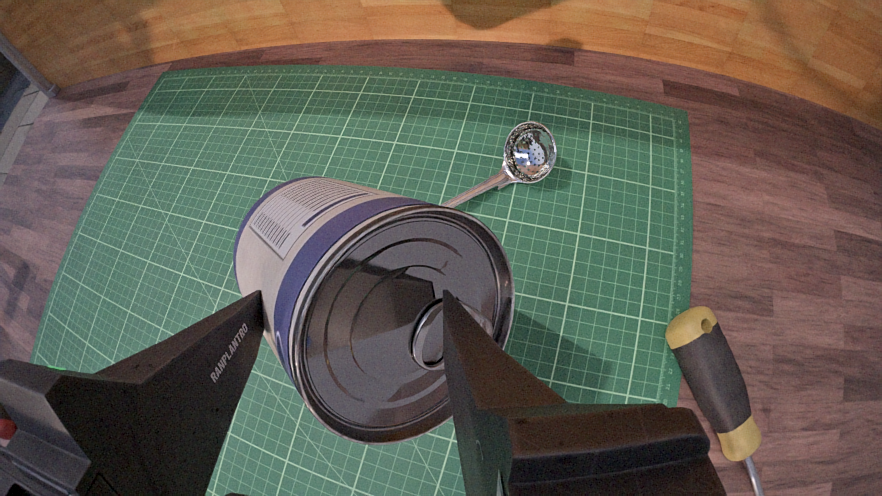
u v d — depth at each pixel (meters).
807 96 0.279
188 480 0.082
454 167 0.309
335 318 0.107
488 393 0.072
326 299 0.104
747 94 0.296
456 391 0.093
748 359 0.218
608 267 0.260
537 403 0.068
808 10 0.201
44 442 0.054
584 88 0.323
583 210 0.278
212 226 0.329
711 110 0.295
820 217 0.240
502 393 0.072
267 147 0.351
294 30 0.392
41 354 0.315
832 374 0.195
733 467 0.193
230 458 0.249
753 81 0.298
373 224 0.102
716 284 0.243
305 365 0.104
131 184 0.374
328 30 0.386
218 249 0.318
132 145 0.401
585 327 0.248
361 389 0.117
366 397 0.119
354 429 0.118
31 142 0.499
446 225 0.120
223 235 0.323
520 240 0.278
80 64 0.476
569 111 0.312
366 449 0.241
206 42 0.422
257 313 0.121
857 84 0.229
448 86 0.342
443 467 0.229
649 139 0.291
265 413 0.259
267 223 0.144
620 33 0.311
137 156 0.390
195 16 0.381
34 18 0.364
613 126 0.301
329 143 0.339
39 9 0.348
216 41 0.419
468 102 0.332
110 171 0.393
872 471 0.149
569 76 0.330
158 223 0.343
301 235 0.118
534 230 0.279
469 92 0.336
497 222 0.286
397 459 0.235
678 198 0.268
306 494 0.233
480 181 0.300
